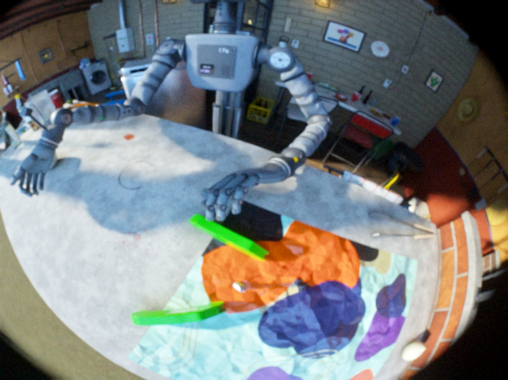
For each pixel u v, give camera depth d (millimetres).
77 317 136
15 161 364
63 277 187
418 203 1043
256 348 153
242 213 335
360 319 170
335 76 1505
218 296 225
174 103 1388
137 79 1042
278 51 337
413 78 908
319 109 444
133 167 393
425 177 1211
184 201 344
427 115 1099
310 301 217
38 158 228
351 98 1488
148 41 1865
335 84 1593
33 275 156
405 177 1621
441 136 978
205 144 465
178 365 114
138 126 512
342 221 333
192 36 339
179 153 435
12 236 191
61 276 186
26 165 199
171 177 382
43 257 198
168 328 172
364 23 740
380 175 1696
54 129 238
